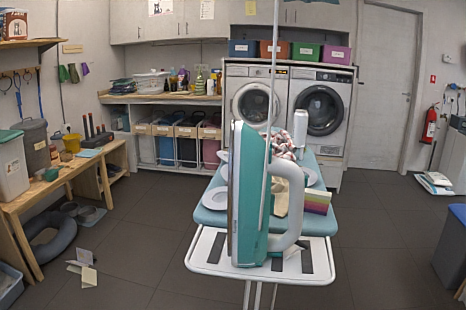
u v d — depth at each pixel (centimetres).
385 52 265.8
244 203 46.5
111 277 147.8
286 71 230.0
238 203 46.5
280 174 46.3
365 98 290.4
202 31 255.1
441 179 243.2
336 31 234.1
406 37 252.9
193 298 138.9
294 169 45.8
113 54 288.2
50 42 163.9
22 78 162.5
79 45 224.3
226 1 239.8
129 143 287.1
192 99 256.5
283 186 72.5
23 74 161.0
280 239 52.4
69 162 180.3
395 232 192.2
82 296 129.0
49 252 148.3
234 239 48.3
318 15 225.8
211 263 51.7
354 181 286.4
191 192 260.0
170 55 304.4
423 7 224.7
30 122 148.9
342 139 242.0
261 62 280.7
